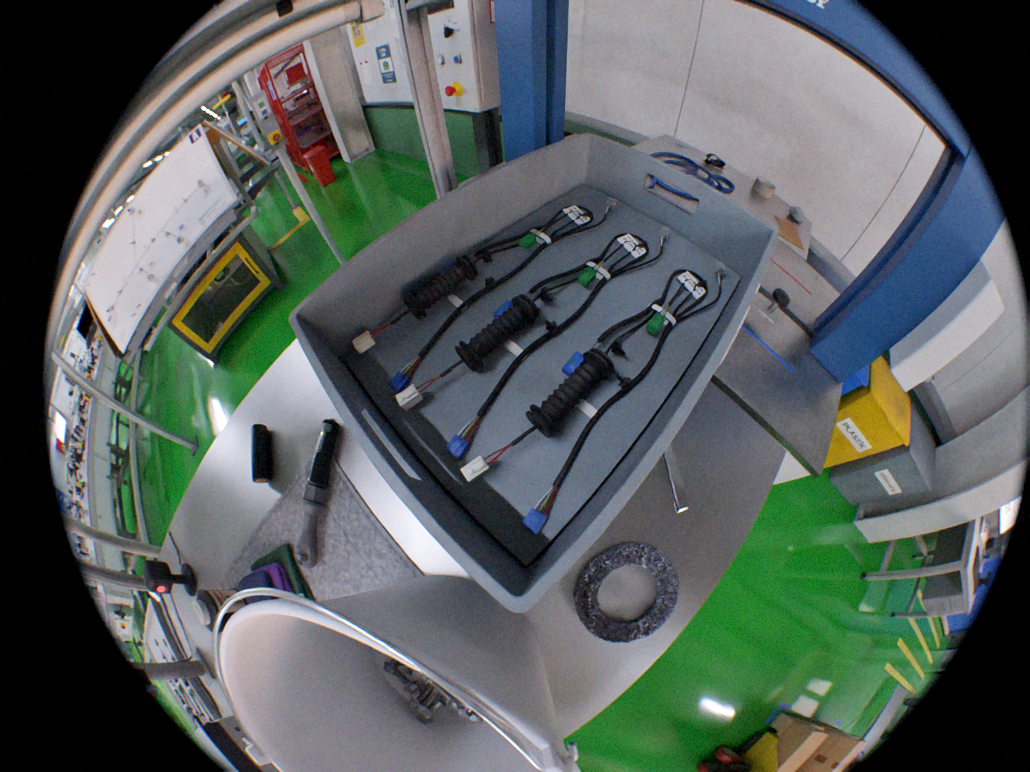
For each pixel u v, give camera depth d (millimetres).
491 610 269
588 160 508
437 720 241
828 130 494
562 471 322
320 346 312
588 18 713
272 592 109
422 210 348
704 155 890
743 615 930
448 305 425
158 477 1062
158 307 648
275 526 370
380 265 350
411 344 399
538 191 486
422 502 212
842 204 670
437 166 506
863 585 830
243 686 72
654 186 740
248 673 88
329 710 147
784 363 500
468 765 152
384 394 369
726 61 575
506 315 368
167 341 1667
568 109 1287
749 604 950
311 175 2631
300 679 147
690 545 378
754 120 722
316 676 172
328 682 182
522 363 385
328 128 2469
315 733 100
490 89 642
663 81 845
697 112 877
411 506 205
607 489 267
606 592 356
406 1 169
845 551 965
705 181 764
